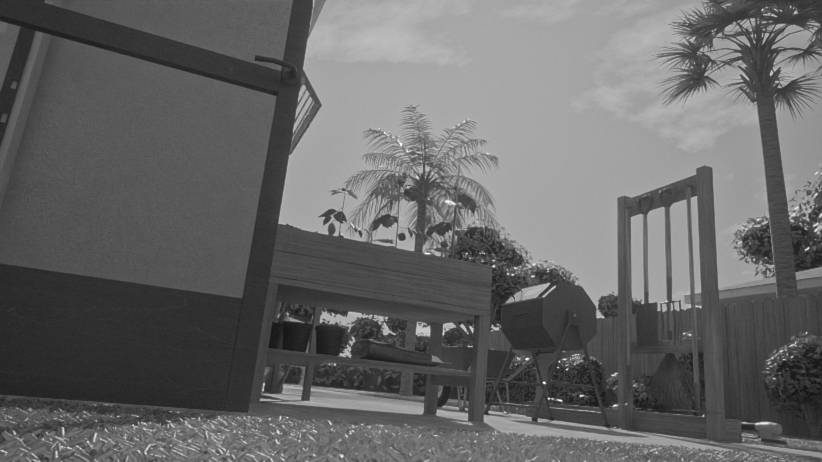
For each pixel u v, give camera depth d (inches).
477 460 31.57
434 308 114.13
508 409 198.25
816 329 287.21
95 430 29.44
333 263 107.64
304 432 40.55
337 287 106.97
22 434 26.46
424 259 115.23
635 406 341.09
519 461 34.95
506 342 543.42
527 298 168.62
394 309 120.80
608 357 416.48
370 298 109.28
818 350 258.98
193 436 33.70
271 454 27.21
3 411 35.02
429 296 113.95
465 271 118.33
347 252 109.18
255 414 67.05
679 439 118.90
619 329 160.73
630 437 104.89
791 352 263.05
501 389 471.71
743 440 138.73
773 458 70.74
